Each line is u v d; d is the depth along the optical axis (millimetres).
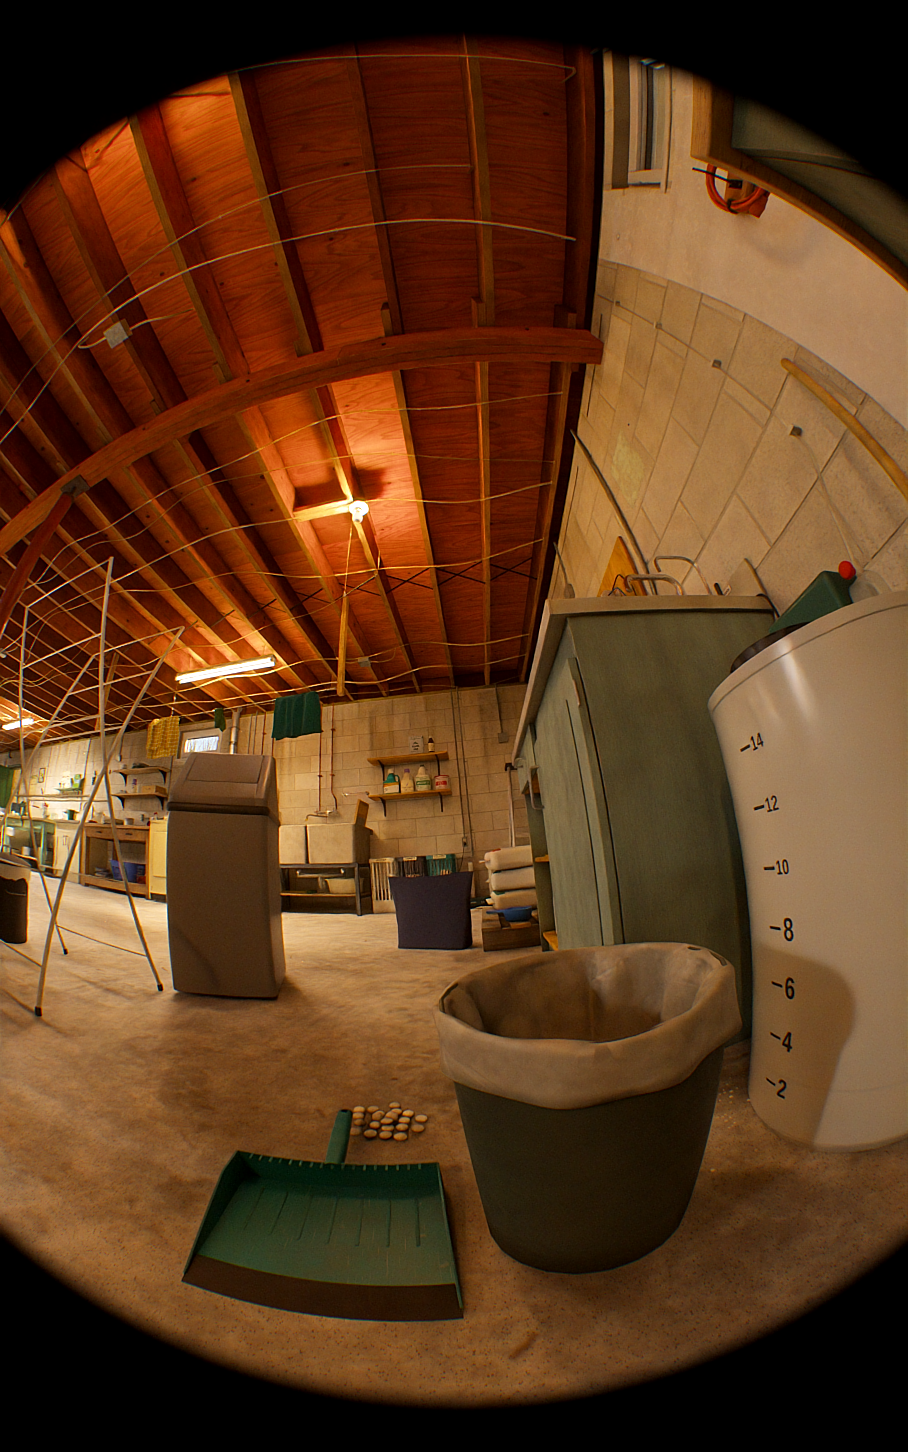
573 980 365
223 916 962
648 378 898
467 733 4414
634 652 686
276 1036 669
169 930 881
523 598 3489
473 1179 248
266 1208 154
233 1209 135
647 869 552
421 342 1080
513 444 1992
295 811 4211
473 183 506
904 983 131
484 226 668
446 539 2736
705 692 649
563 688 749
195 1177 166
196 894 956
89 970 764
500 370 1522
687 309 550
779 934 279
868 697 222
